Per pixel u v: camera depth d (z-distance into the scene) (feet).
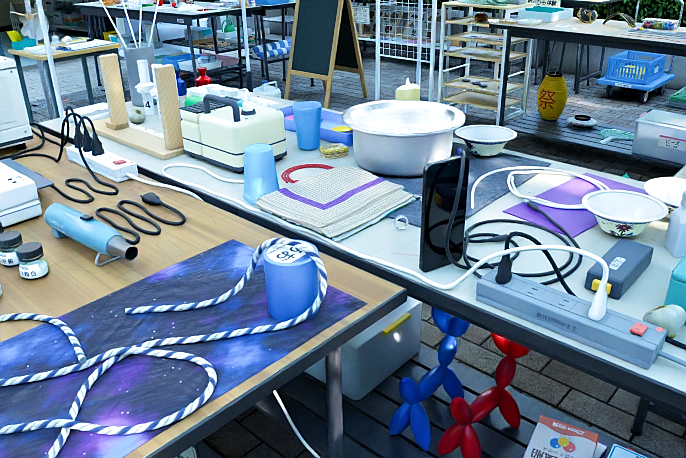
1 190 3.306
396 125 3.933
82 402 2.089
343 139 4.554
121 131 4.918
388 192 3.535
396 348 5.012
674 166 10.503
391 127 3.895
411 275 2.838
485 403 4.187
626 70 14.192
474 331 6.275
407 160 3.806
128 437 1.938
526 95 12.665
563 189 3.718
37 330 2.485
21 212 3.418
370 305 2.617
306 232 3.270
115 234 2.912
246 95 4.050
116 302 2.672
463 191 2.777
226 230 3.313
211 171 4.149
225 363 2.276
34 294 2.748
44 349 2.367
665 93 15.295
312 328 2.469
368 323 2.580
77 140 4.026
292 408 4.747
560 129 11.240
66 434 1.924
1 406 2.071
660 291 2.657
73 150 4.337
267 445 4.933
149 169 4.218
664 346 2.302
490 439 4.401
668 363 2.210
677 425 4.974
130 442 1.918
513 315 2.523
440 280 2.791
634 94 15.219
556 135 10.913
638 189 3.697
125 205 3.655
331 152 4.301
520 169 4.023
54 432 1.959
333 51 13.916
